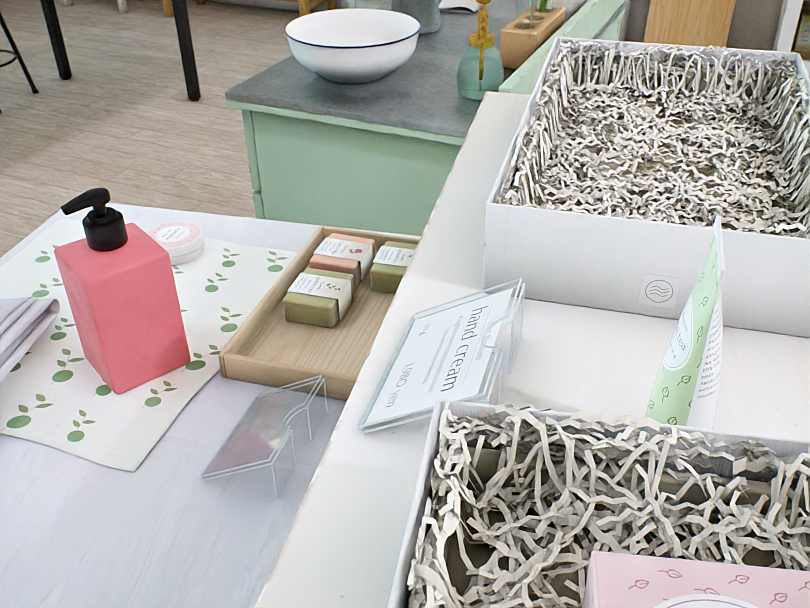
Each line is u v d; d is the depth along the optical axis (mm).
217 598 570
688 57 757
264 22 4413
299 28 1319
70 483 661
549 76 702
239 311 860
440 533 291
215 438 703
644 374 463
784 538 327
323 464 407
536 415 341
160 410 731
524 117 614
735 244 468
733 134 675
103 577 585
